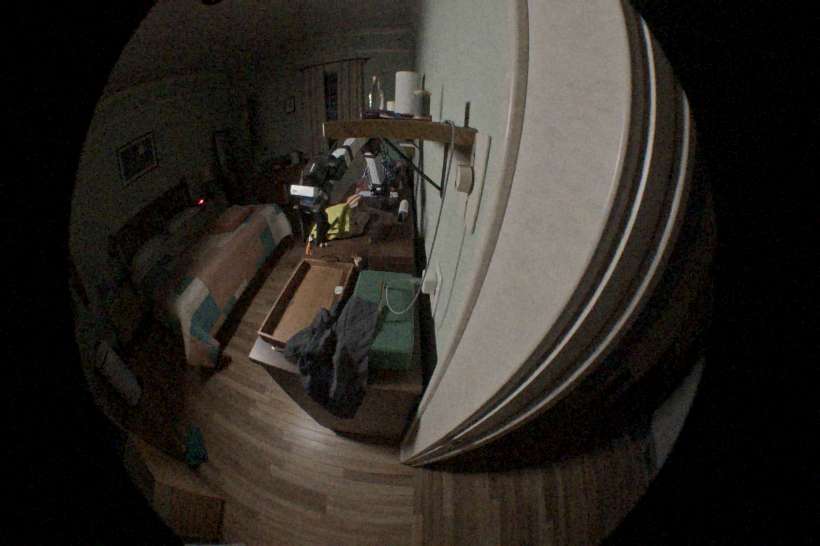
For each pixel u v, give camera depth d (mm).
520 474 615
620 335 60
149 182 1058
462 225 286
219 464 503
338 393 381
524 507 430
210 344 887
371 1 1157
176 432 467
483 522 440
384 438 899
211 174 2142
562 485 426
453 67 287
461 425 179
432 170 579
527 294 100
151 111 700
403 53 2089
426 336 554
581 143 51
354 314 435
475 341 172
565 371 97
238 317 1442
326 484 649
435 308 445
